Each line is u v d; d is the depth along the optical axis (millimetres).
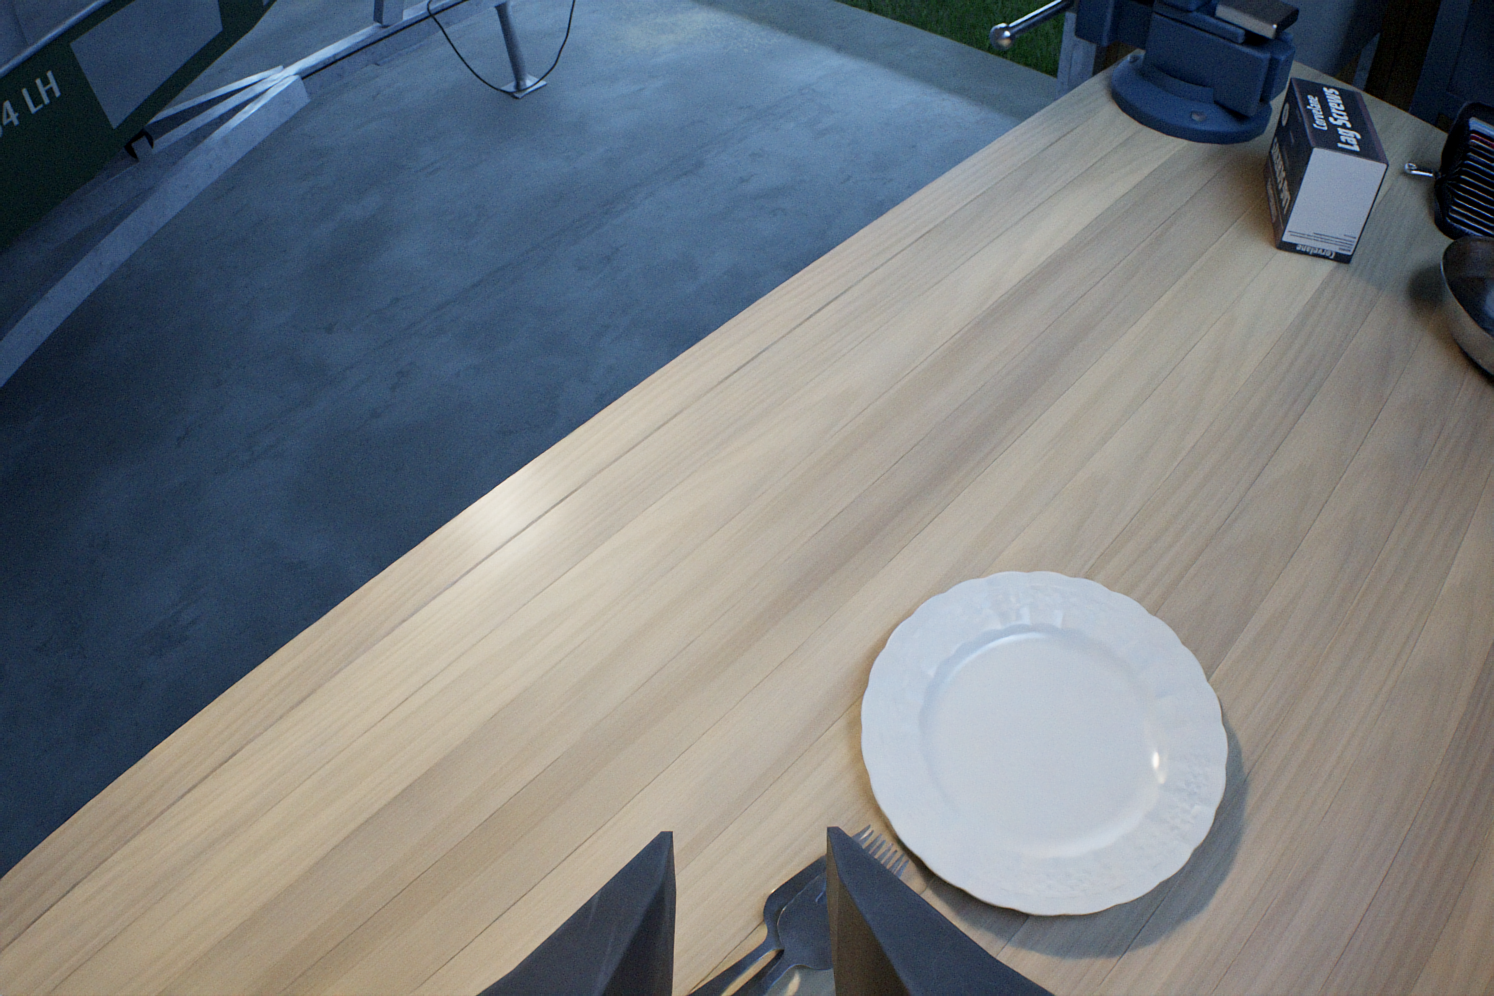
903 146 2368
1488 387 526
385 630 477
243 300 2195
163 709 1469
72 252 2491
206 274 2294
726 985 346
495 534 512
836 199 2231
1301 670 420
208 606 1603
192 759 434
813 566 483
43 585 1663
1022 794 393
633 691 445
